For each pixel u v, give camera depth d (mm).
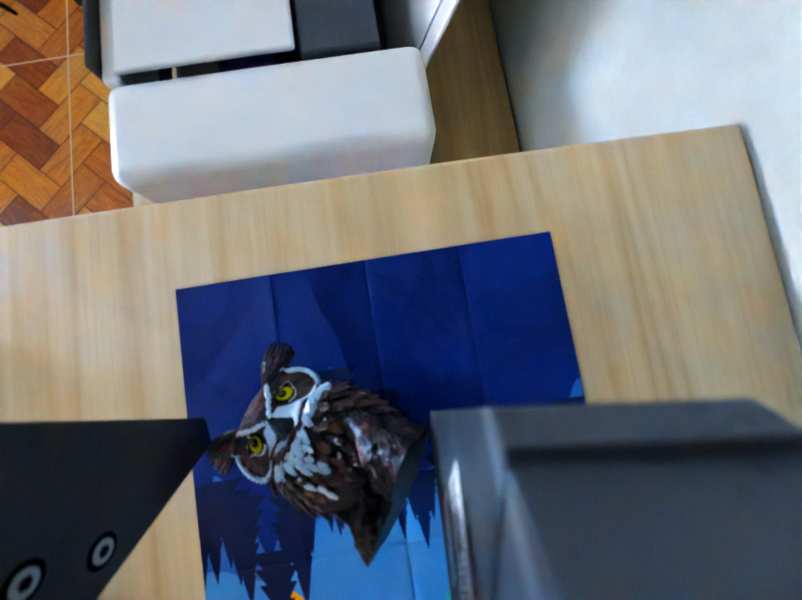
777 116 143
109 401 140
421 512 135
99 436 77
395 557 133
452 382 140
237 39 253
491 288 144
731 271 146
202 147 251
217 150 251
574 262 146
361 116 254
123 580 132
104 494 77
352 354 141
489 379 140
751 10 146
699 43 171
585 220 148
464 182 150
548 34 302
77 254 146
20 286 144
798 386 141
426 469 136
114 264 146
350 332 142
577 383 140
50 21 1125
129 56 252
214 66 364
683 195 150
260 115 254
